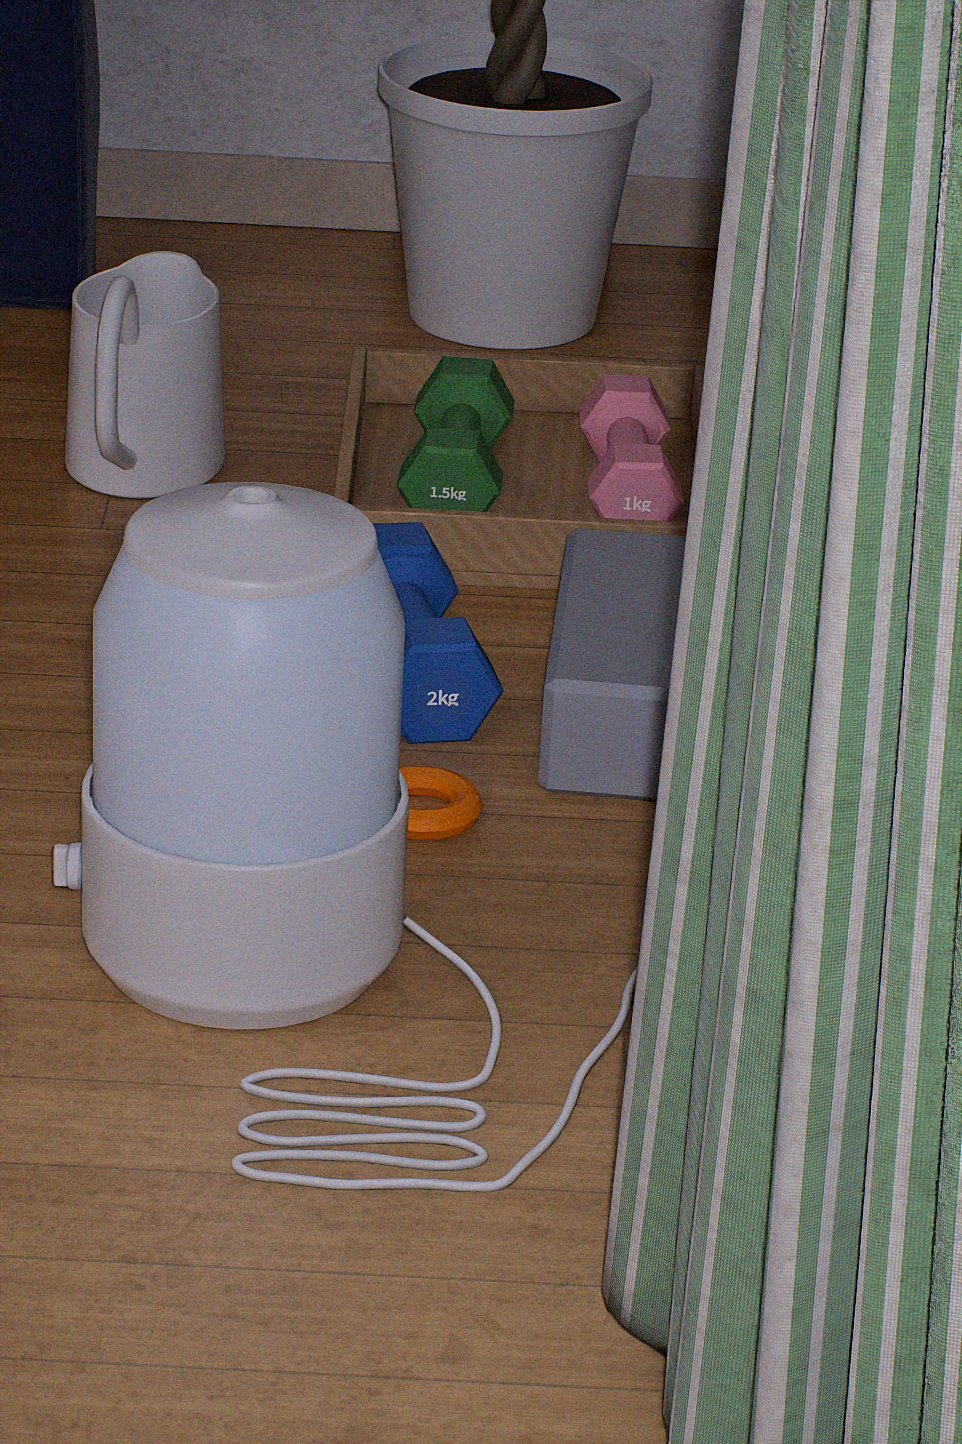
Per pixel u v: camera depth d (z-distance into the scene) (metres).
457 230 2.597
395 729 1.734
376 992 1.795
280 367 2.590
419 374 2.498
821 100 1.130
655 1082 1.440
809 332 1.156
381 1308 1.552
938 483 1.048
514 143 2.545
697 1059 1.356
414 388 2.503
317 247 2.837
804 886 1.146
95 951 1.769
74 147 2.609
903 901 1.109
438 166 2.576
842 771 1.124
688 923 1.400
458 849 1.936
